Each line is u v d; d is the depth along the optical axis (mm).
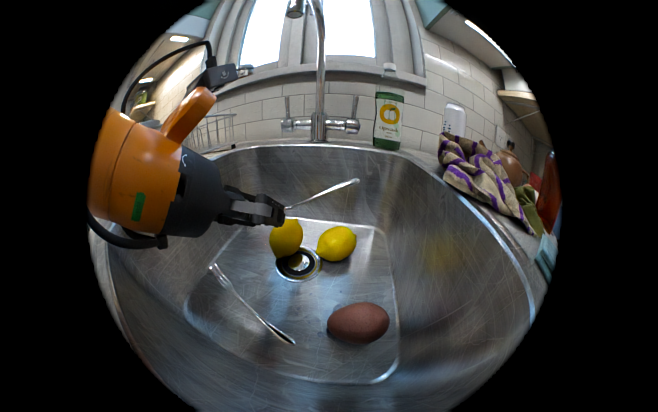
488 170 102
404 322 154
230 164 302
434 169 195
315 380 98
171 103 385
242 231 345
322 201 372
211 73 68
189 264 189
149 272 95
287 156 336
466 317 60
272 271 254
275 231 265
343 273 259
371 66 286
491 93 177
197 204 83
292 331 162
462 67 185
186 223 79
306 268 266
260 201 120
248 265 259
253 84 374
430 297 124
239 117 435
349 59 374
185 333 67
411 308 154
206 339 107
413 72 330
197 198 82
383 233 353
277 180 367
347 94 363
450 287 98
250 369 78
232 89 370
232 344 124
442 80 255
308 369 113
